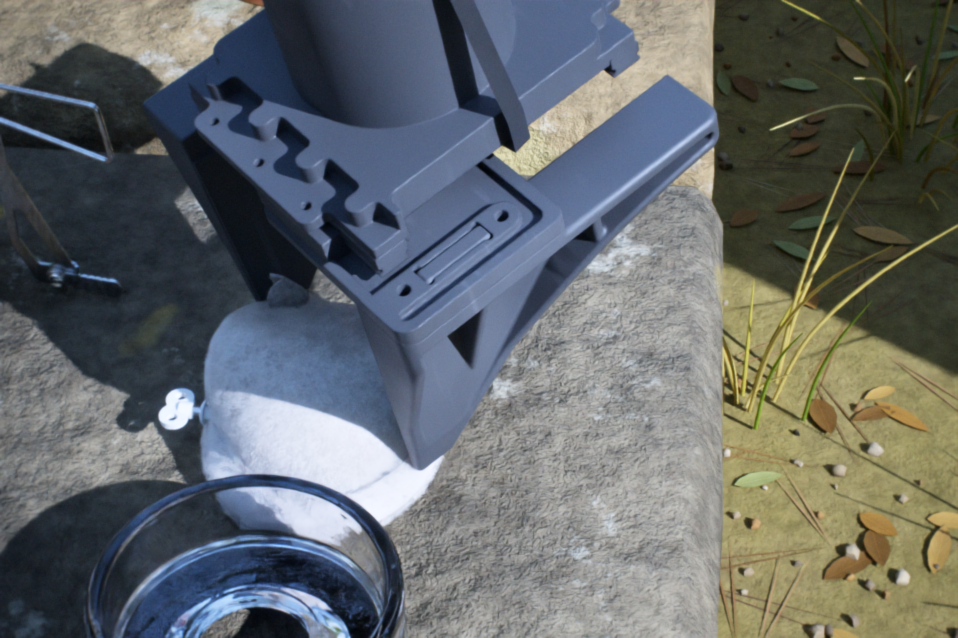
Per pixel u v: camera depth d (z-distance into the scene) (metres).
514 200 0.464
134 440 0.547
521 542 0.518
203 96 0.484
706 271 0.609
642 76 0.683
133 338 0.579
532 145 0.668
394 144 0.455
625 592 0.505
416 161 0.451
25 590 0.506
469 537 0.520
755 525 1.485
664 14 0.713
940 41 1.897
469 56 0.450
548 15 0.472
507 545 0.518
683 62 0.690
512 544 0.518
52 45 0.698
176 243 0.613
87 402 0.558
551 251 0.461
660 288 0.597
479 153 0.459
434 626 0.497
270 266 0.546
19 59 0.691
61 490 0.533
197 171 0.510
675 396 0.561
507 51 0.464
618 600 0.503
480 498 0.530
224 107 0.481
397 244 0.449
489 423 0.552
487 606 0.502
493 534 0.521
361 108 0.455
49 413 0.555
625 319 0.586
